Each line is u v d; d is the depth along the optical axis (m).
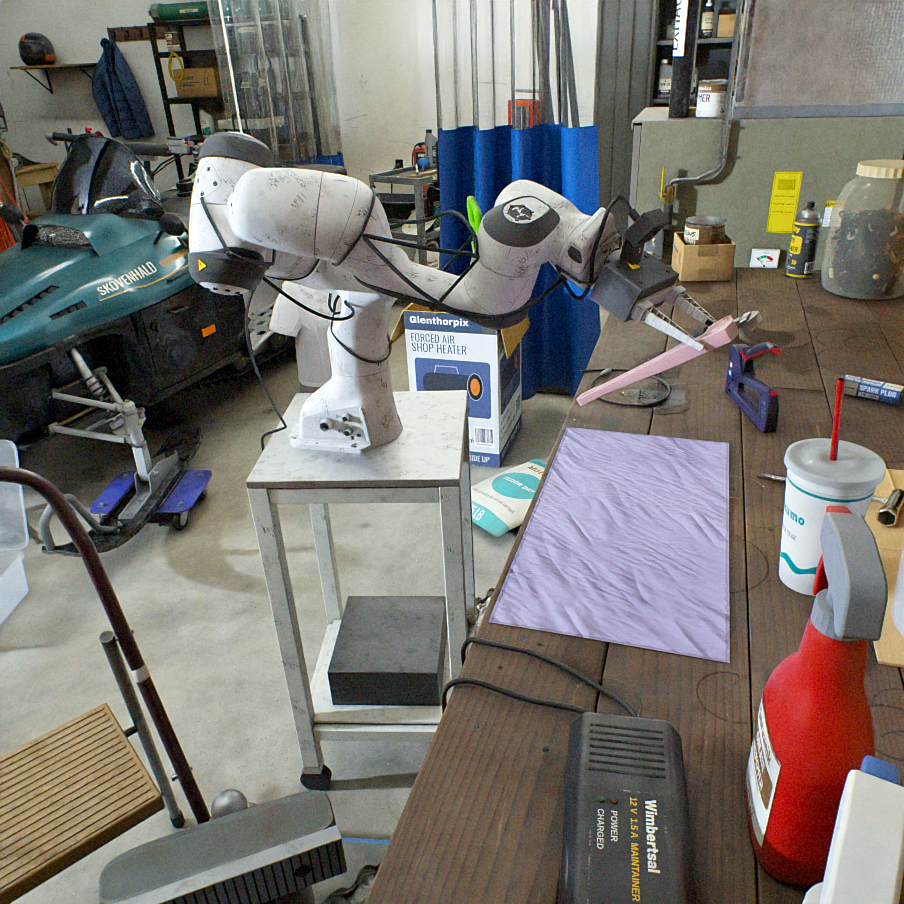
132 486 2.827
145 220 3.010
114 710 2.019
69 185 6.983
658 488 1.085
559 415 3.471
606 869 0.537
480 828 0.631
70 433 2.735
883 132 2.108
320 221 0.952
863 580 0.472
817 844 0.545
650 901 0.516
